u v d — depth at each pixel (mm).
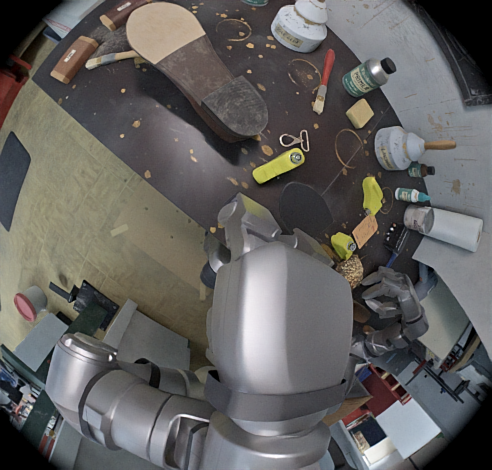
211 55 165
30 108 627
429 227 356
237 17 201
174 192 298
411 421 1114
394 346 289
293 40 213
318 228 359
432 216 347
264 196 327
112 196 1048
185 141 276
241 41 226
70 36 128
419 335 227
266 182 320
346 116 304
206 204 313
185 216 1180
